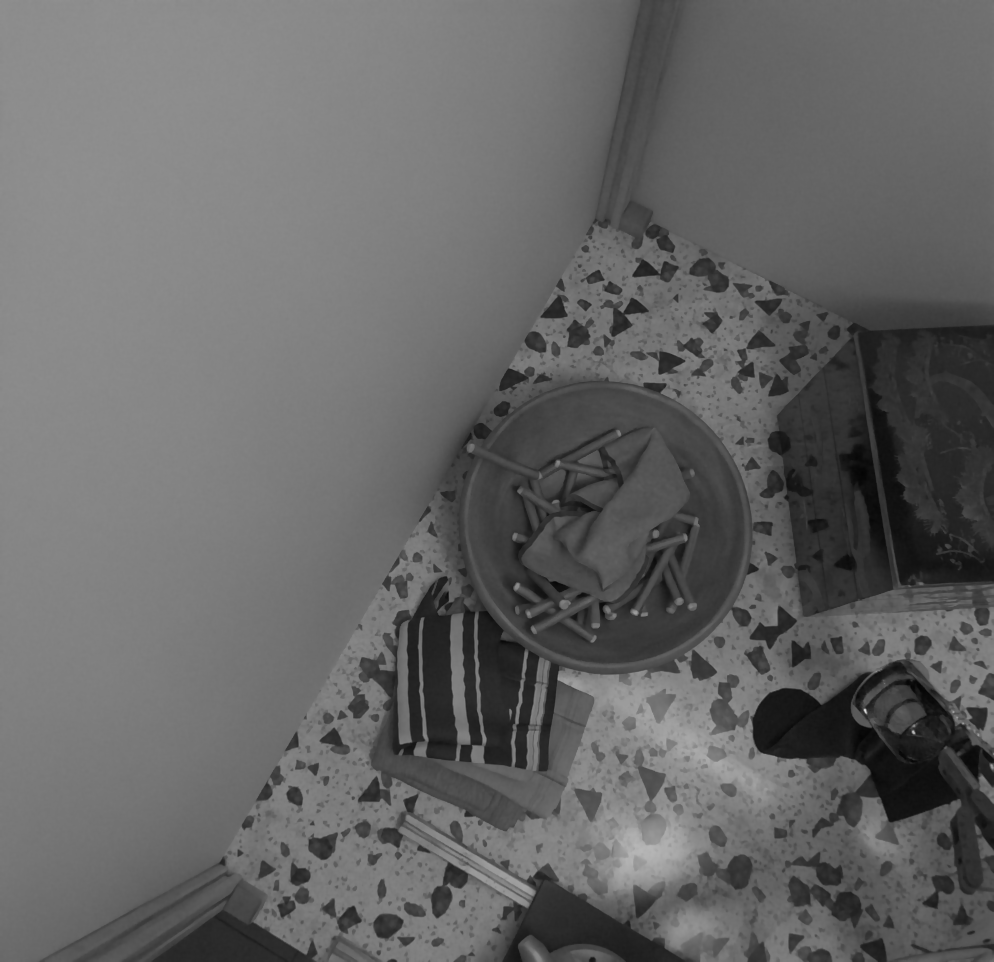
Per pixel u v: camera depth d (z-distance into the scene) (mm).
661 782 965
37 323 273
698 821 956
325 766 965
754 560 1022
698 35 821
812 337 1087
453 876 940
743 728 979
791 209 967
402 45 406
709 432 958
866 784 966
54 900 537
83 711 443
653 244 1114
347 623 941
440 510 1032
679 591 943
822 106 821
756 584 1016
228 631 590
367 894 935
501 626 917
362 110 401
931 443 799
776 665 995
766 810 959
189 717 604
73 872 544
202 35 278
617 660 920
